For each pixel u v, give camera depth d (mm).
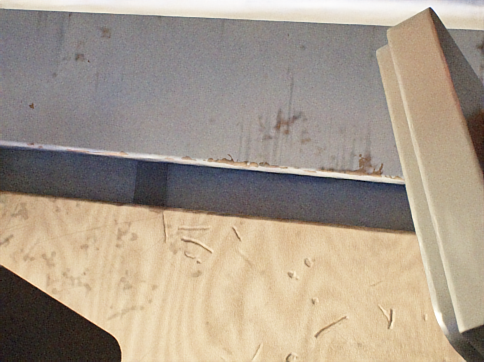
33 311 114
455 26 229
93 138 331
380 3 225
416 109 72
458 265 59
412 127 71
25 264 339
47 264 337
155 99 329
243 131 323
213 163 325
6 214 342
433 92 72
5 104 337
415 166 70
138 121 329
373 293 318
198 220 330
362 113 317
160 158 328
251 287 325
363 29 320
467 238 60
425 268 62
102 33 334
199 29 329
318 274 322
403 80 75
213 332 325
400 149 72
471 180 63
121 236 334
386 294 318
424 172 67
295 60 322
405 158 71
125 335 330
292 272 323
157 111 328
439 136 68
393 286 317
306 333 320
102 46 334
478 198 62
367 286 319
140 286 331
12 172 368
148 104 329
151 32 332
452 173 65
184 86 328
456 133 67
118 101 331
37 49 338
